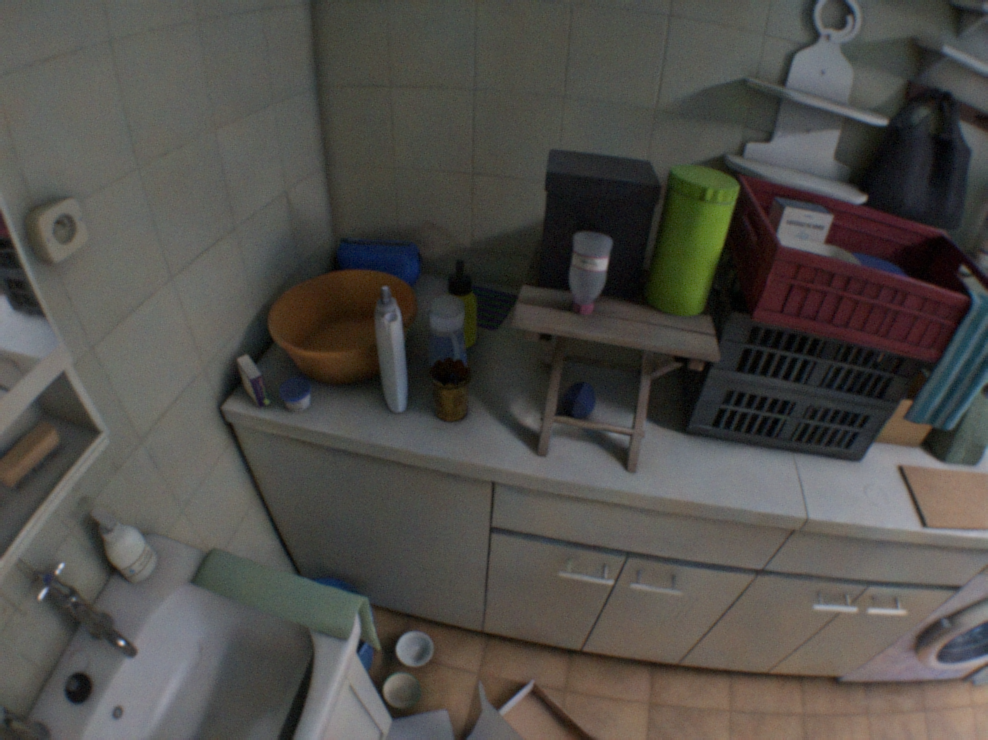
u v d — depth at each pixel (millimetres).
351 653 674
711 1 809
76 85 500
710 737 1211
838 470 874
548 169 696
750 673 1351
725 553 921
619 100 987
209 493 982
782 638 1108
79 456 500
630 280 777
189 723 657
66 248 526
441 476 950
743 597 1012
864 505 808
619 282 783
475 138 1113
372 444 917
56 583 534
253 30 821
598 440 933
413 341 1145
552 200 716
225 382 994
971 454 851
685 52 889
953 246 770
